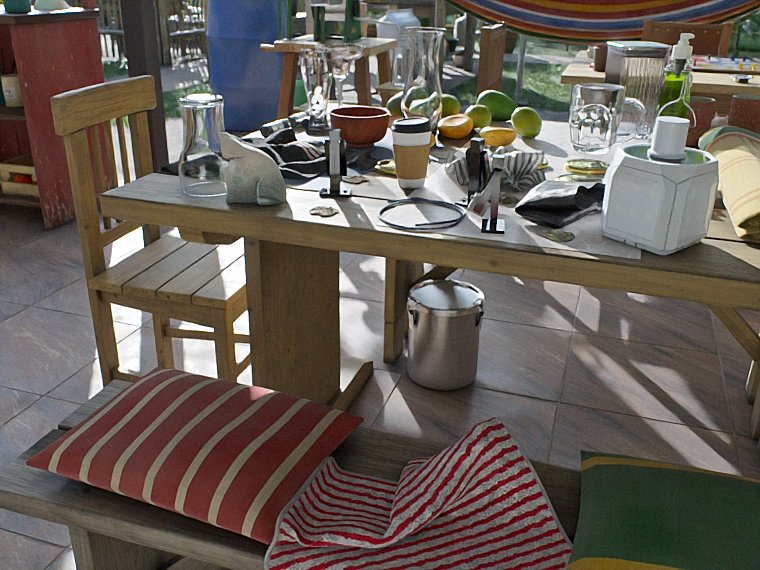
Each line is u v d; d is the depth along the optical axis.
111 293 1.695
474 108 1.585
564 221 1.020
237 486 0.908
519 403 2.027
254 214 1.073
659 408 2.015
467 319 1.998
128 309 2.530
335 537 0.890
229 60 4.970
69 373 2.133
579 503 0.982
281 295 1.513
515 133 1.465
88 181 1.618
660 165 0.904
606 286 0.935
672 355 2.293
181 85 7.064
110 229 1.726
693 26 3.534
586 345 2.344
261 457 0.948
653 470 0.944
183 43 9.254
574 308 2.597
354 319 2.487
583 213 1.043
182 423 1.003
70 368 2.159
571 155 1.435
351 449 1.083
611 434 1.899
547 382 2.131
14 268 2.845
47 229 3.242
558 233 1.004
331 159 1.145
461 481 0.934
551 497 0.993
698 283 0.895
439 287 2.122
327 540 0.889
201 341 2.325
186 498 0.910
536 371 2.188
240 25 4.872
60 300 2.587
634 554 0.809
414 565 0.871
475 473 0.952
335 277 1.793
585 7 4.529
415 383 2.114
